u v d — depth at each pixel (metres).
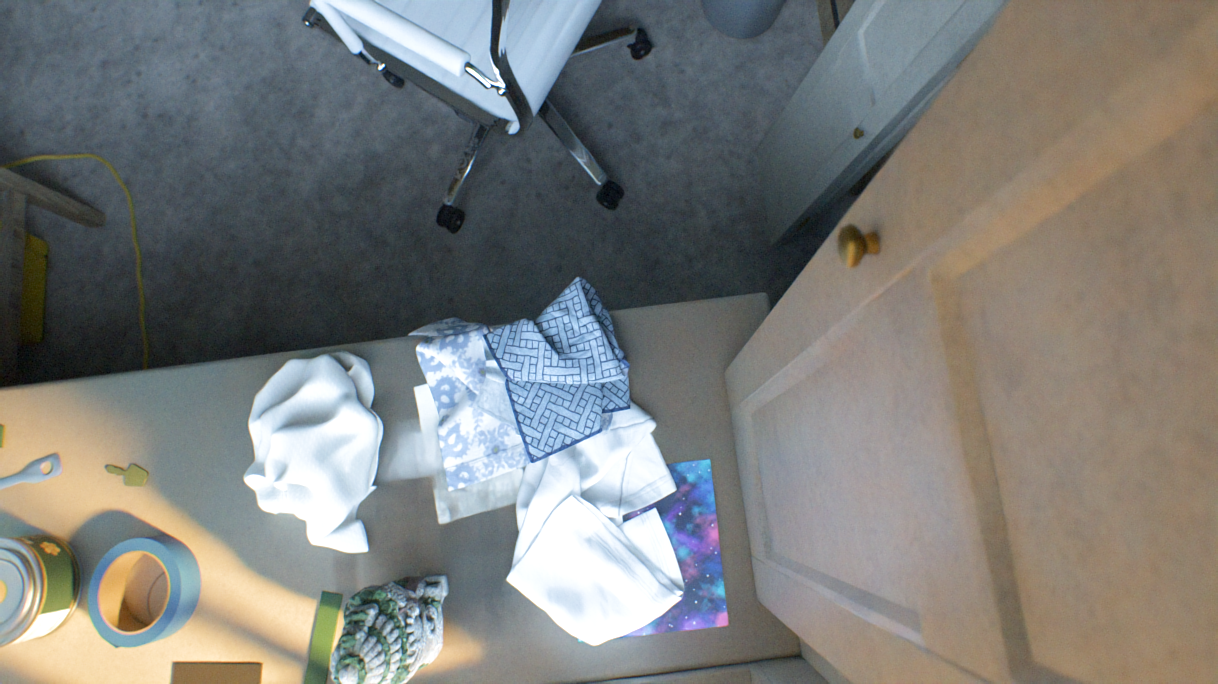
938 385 0.260
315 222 1.725
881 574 0.367
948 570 0.269
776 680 0.661
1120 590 0.183
